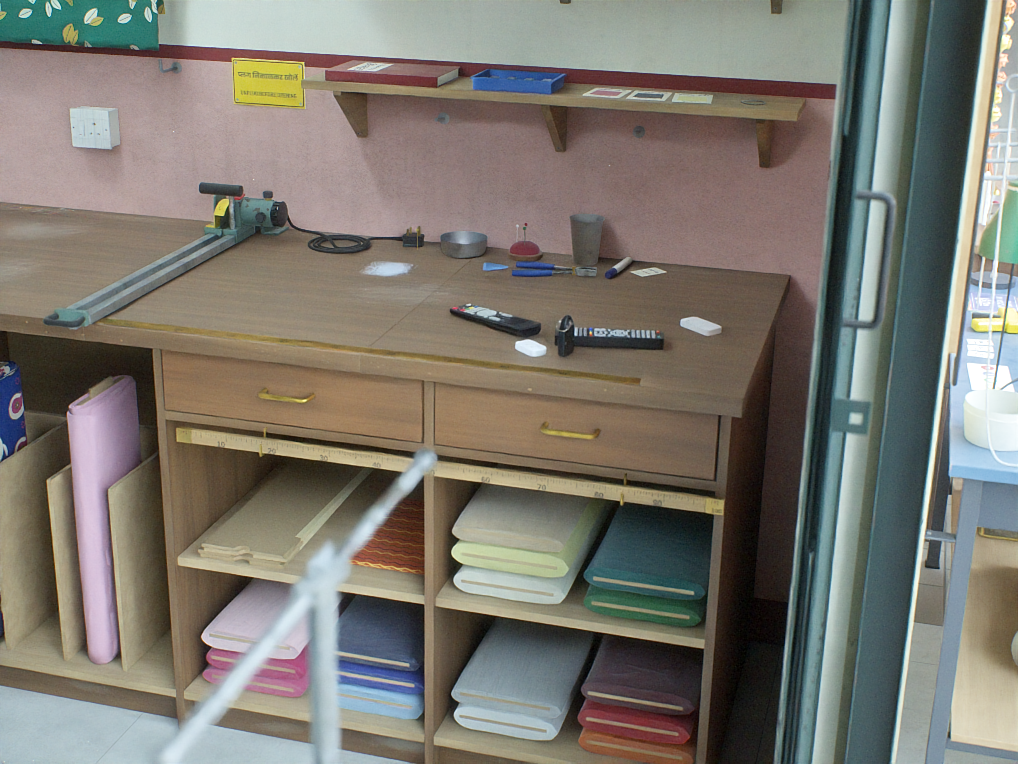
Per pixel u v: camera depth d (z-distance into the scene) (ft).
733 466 8.239
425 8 9.997
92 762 9.316
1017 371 9.215
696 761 8.624
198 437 8.766
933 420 7.192
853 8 5.550
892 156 7.060
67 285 9.357
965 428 8.134
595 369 8.048
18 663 9.841
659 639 8.463
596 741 8.919
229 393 8.673
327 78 9.787
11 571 9.854
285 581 9.058
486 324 8.758
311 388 8.507
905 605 7.783
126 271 9.677
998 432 7.948
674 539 8.871
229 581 10.018
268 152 10.670
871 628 7.880
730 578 8.818
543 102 9.408
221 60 10.537
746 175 9.760
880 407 7.482
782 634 10.789
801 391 10.142
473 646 9.779
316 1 10.195
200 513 9.474
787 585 10.650
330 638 3.837
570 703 9.279
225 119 10.679
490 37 9.937
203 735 9.616
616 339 8.354
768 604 10.741
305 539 9.340
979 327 9.914
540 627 9.757
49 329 8.736
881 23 6.282
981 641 9.375
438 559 8.767
